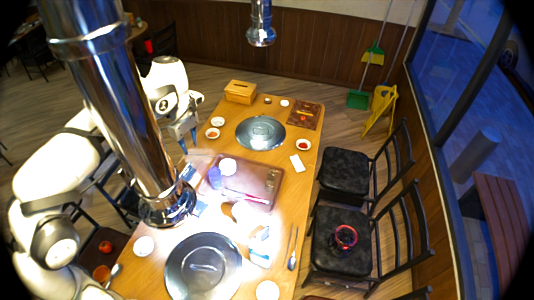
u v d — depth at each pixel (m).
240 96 1.802
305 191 1.316
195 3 3.096
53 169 0.418
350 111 3.011
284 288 0.982
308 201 1.273
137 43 3.772
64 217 0.463
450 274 1.252
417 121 2.204
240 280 0.995
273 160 1.462
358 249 1.369
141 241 1.087
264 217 1.204
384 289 1.620
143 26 2.958
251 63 3.521
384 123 2.871
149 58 2.904
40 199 0.400
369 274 1.290
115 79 0.331
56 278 0.473
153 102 0.587
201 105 3.018
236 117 1.733
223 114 1.752
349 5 2.656
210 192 1.292
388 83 3.177
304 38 3.071
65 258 0.422
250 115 1.752
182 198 0.596
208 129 1.599
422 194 1.835
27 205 0.385
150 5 3.256
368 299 1.577
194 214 1.186
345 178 1.720
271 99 1.867
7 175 2.163
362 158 1.854
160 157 0.476
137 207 1.515
